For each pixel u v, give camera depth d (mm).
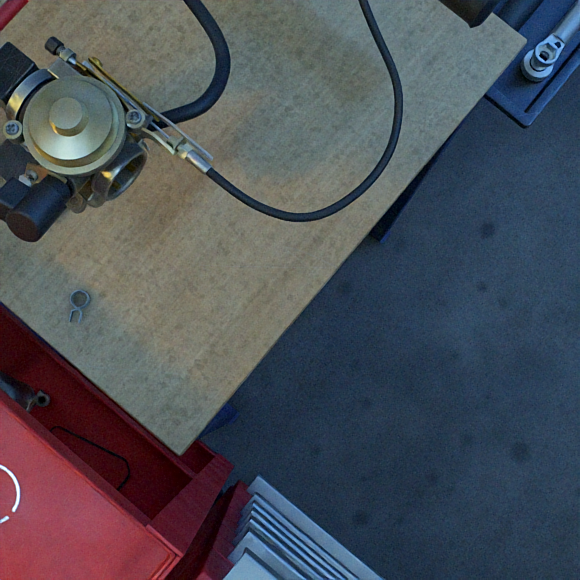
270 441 1411
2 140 649
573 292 1460
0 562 559
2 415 572
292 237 645
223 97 659
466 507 1406
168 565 534
